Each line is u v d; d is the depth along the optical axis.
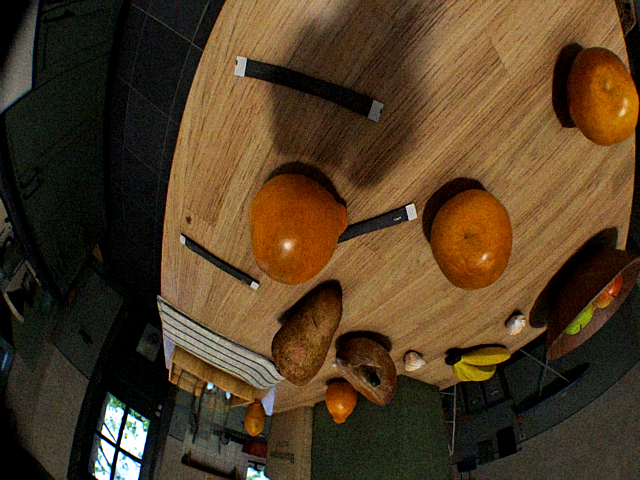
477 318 0.302
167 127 0.920
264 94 0.137
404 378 0.420
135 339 1.771
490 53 0.113
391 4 0.103
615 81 0.055
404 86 0.135
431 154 0.163
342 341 0.332
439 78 0.129
